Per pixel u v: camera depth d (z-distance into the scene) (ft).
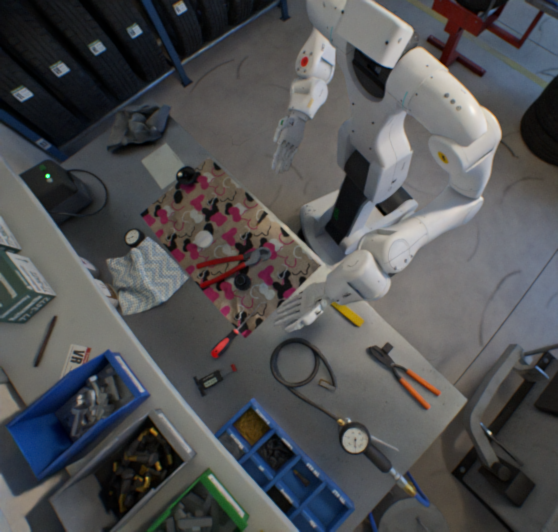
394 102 1.800
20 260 1.769
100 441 1.539
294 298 2.459
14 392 1.671
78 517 1.302
